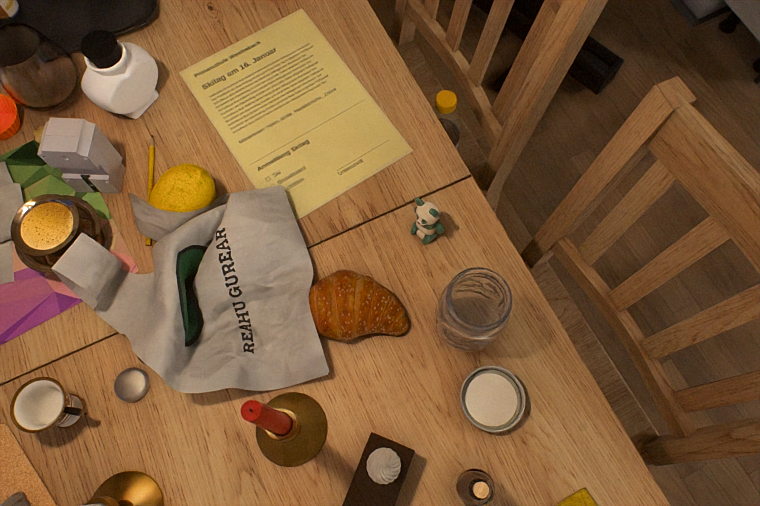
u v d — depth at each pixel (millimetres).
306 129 838
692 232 717
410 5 1124
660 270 794
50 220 719
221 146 830
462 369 722
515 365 724
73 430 700
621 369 1456
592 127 1689
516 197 1615
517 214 1598
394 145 829
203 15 907
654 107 659
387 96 857
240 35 894
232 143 831
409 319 744
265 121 843
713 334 752
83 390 716
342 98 855
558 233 936
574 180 1632
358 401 710
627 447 691
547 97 876
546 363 724
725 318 724
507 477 680
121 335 739
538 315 745
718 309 728
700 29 1803
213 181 811
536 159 1655
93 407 709
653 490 675
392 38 1241
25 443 696
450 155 823
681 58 1768
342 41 890
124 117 846
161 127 840
